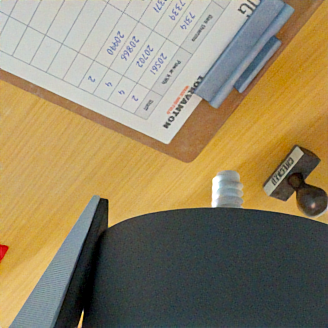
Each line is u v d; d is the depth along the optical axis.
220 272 0.069
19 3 0.297
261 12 0.340
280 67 0.386
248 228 0.072
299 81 0.400
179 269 0.070
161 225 0.076
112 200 0.429
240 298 0.066
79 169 0.396
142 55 0.342
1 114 0.346
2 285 0.460
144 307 0.070
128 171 0.412
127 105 0.365
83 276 0.081
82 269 0.082
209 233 0.072
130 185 0.423
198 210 0.075
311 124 0.435
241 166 0.445
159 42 0.339
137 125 0.379
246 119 0.411
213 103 0.375
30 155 0.375
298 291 0.068
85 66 0.336
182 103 0.378
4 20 0.301
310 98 0.415
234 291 0.067
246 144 0.429
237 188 0.106
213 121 0.399
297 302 0.067
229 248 0.070
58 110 0.356
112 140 0.387
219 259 0.070
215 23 0.342
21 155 0.373
